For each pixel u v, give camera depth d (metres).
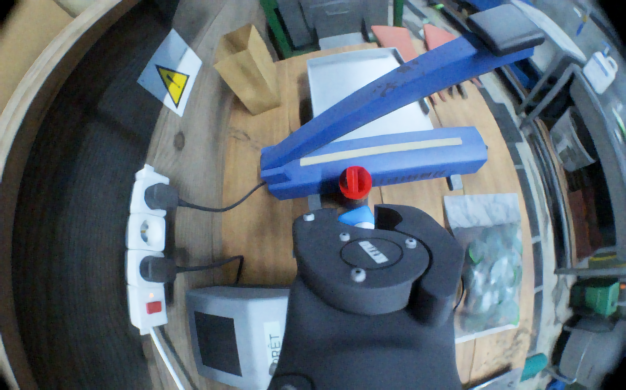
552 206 0.790
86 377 0.067
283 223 0.414
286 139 0.296
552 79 0.624
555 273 0.651
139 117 0.243
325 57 0.408
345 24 0.885
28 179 0.065
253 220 0.434
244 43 0.415
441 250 0.060
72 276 0.113
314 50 1.046
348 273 0.058
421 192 0.357
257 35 0.373
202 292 0.267
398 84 0.167
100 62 0.143
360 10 0.777
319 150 0.359
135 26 0.184
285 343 0.053
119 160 0.210
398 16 0.755
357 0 0.711
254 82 0.411
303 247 0.079
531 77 0.833
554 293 0.612
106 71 0.160
